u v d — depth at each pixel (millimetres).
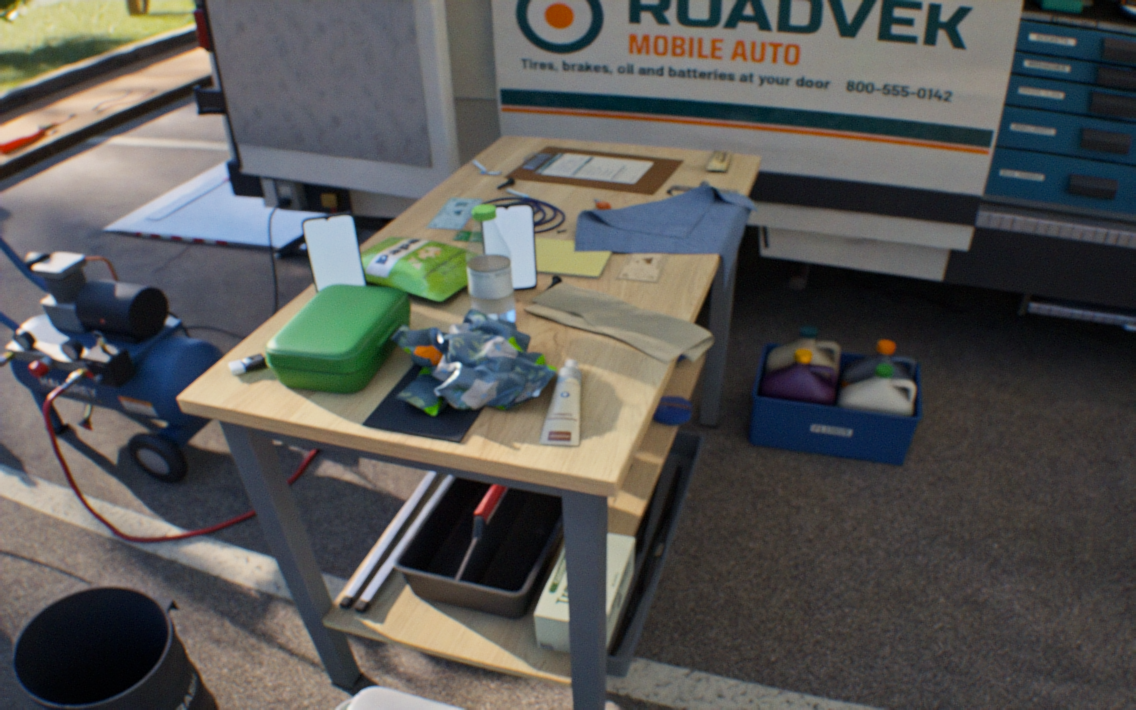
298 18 2192
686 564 1911
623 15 2085
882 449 2161
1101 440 2231
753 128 2172
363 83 2230
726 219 1591
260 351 1227
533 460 1007
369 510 2083
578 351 1211
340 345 1106
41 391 2256
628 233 1547
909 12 1872
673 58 2119
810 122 2116
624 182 1762
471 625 1451
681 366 2144
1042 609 1730
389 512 2077
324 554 1951
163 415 2094
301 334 1132
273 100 2406
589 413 1085
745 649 1694
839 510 2046
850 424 2138
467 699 1602
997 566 1854
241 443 1195
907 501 2062
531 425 1066
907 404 2109
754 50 2044
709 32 2050
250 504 2101
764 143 2190
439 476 1799
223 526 2018
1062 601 1745
